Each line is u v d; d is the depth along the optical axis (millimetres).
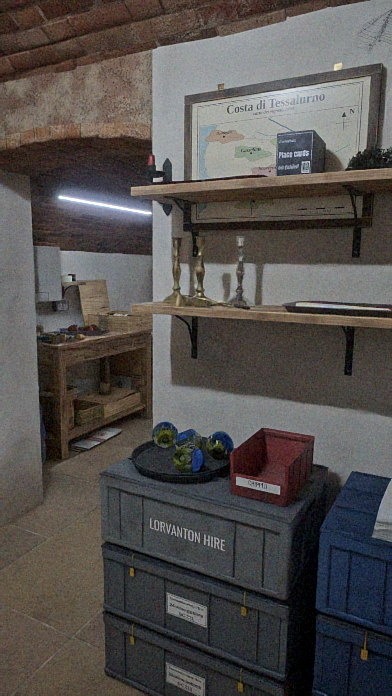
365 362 1512
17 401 2544
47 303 3862
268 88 1507
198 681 1446
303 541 1375
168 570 1428
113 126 1806
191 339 1751
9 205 2389
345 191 1386
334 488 1614
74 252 4081
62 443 3383
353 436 1561
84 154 2194
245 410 1724
